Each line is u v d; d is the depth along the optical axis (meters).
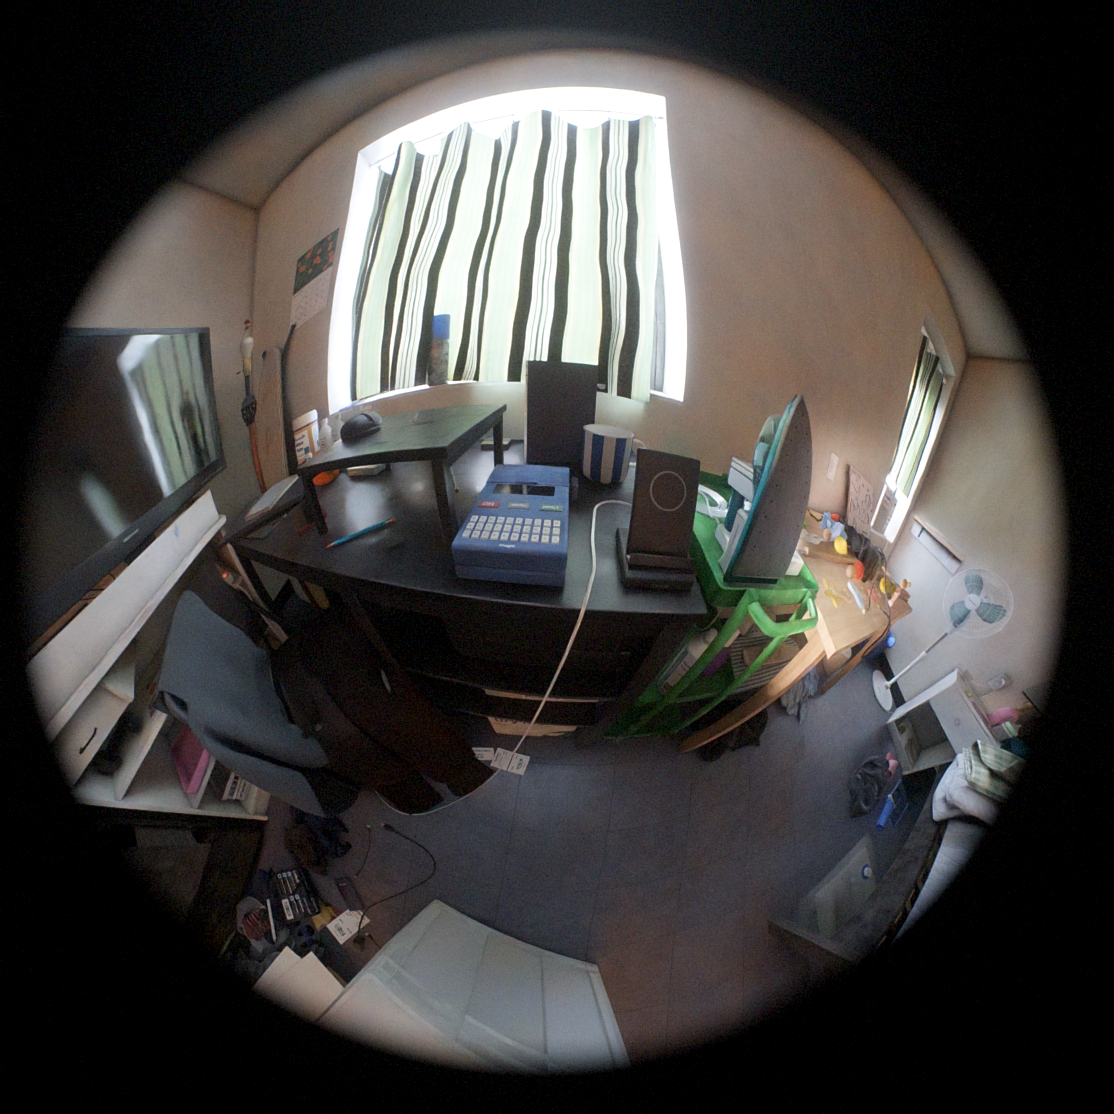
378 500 0.418
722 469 0.653
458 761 0.594
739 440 0.583
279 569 0.331
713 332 0.396
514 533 0.265
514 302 0.428
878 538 0.524
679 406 0.572
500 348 0.507
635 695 0.392
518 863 0.323
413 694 0.485
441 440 0.254
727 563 0.315
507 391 0.611
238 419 0.439
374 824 0.332
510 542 0.256
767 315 0.264
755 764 0.490
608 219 0.189
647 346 0.468
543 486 0.347
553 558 0.249
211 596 0.190
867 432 0.281
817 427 0.432
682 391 0.547
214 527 0.283
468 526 0.273
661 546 0.281
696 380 0.511
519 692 0.419
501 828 0.457
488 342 0.503
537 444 0.512
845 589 0.271
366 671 0.455
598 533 0.350
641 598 0.265
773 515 0.229
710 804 0.421
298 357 0.438
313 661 0.435
